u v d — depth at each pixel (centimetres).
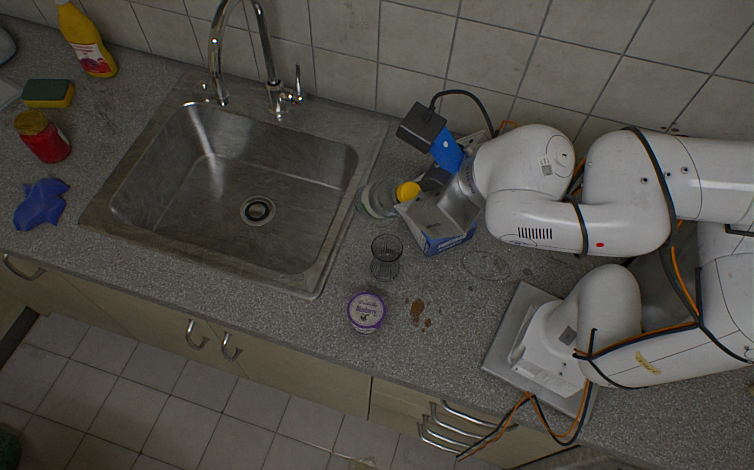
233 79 126.5
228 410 174.6
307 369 125.0
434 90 110.2
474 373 91.4
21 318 181.9
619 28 85.7
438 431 138.1
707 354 50.5
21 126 104.1
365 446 169.8
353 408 148.8
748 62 84.0
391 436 171.5
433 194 59.2
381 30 101.5
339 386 129.7
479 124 114.5
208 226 125.1
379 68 110.0
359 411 149.8
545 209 47.8
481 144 56.0
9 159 112.8
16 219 102.8
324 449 169.1
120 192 110.0
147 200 119.5
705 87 89.8
